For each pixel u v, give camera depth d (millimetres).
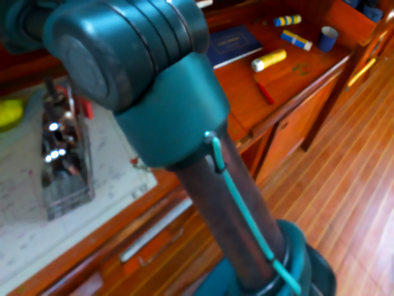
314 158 1525
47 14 306
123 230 460
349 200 1389
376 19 966
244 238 284
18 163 511
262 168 1016
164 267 989
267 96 810
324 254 1166
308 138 1489
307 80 936
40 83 649
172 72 237
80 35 199
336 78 1167
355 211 1352
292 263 321
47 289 385
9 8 320
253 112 761
